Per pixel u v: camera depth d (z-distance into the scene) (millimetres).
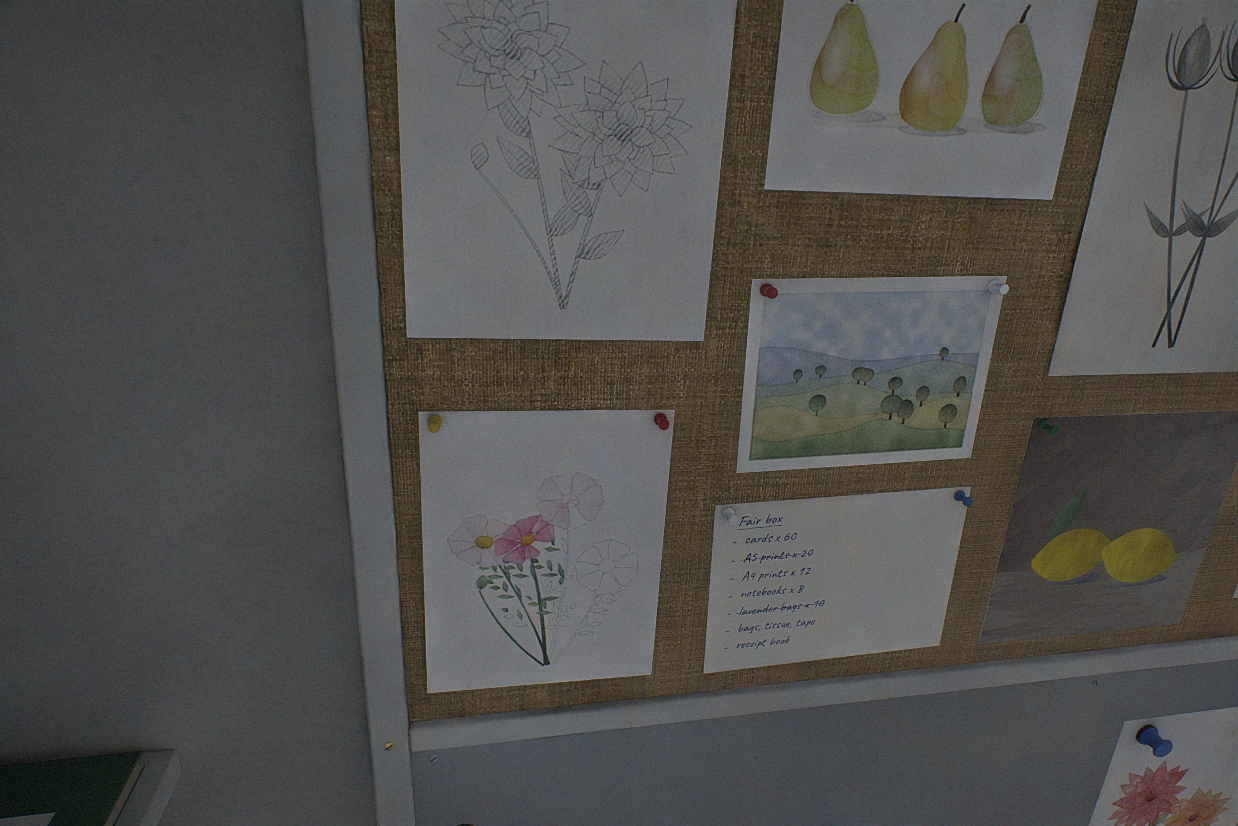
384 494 480
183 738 538
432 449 484
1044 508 604
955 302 522
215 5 391
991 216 506
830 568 582
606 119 434
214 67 401
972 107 476
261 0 394
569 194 444
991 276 521
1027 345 547
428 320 453
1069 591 642
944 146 481
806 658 608
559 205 445
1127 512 623
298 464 485
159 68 396
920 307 518
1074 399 573
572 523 522
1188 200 530
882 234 495
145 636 505
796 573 577
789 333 505
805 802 666
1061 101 486
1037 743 701
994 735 685
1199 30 488
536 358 477
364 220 421
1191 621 687
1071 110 490
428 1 396
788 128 457
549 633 549
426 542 505
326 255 424
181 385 454
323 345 462
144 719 527
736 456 531
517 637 545
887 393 537
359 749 571
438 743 557
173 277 432
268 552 502
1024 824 739
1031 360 553
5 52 381
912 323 521
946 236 504
